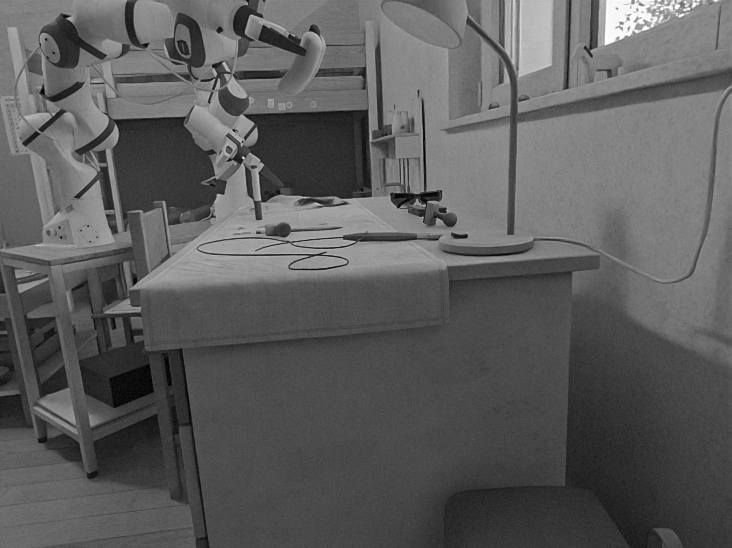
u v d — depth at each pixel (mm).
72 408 1622
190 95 3148
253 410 717
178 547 1219
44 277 1962
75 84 1400
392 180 3001
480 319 734
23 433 1791
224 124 1705
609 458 1013
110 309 2221
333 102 3236
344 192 4340
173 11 1097
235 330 658
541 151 1197
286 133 4180
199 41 1097
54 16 3793
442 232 972
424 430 759
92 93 3075
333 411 734
